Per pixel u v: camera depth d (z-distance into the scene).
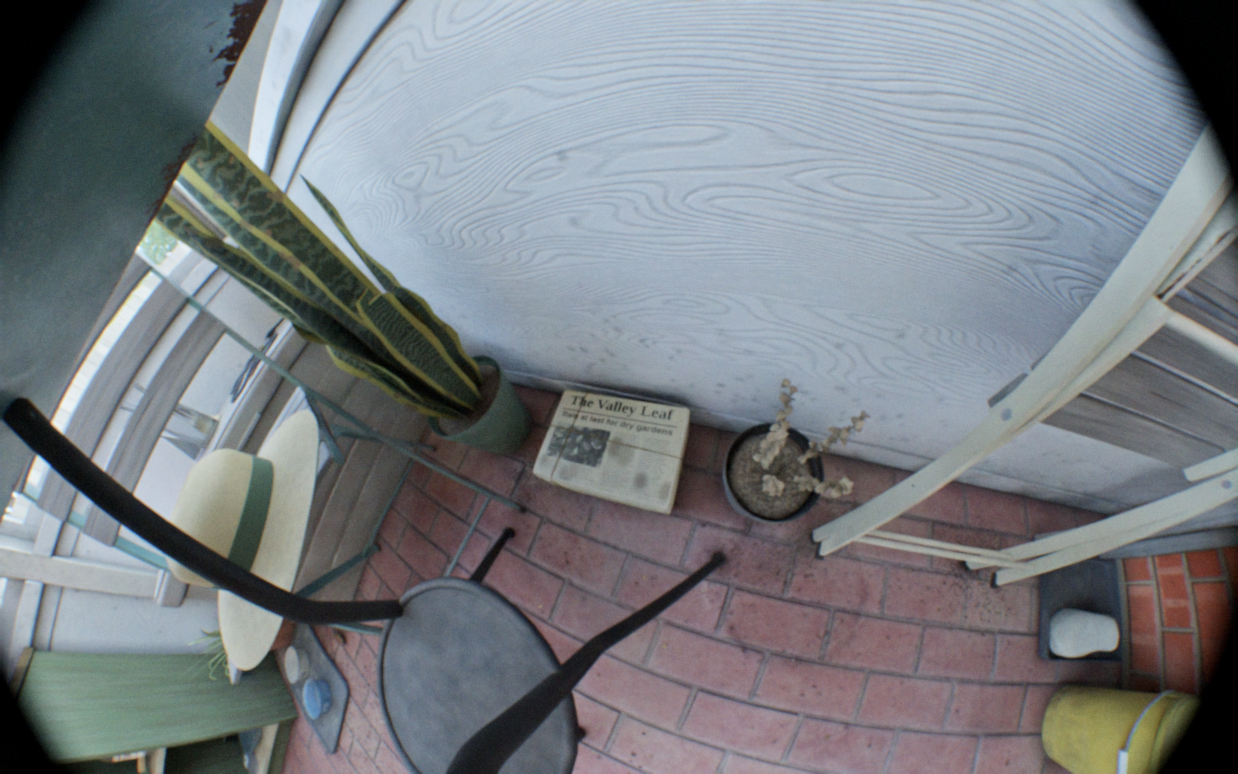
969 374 0.200
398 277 0.501
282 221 0.221
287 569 0.157
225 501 0.147
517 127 0.188
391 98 0.162
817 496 0.352
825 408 0.394
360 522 0.621
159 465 0.228
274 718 0.304
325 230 0.404
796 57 0.087
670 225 0.246
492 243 0.344
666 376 0.503
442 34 0.110
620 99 0.150
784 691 0.307
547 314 0.461
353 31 0.091
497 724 0.077
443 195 0.281
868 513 0.261
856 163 0.125
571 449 0.536
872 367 0.279
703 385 0.483
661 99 0.143
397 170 0.251
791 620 0.371
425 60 0.130
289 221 0.227
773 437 0.289
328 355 0.511
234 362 0.483
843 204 0.156
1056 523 0.209
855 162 0.125
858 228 0.164
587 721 0.353
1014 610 0.194
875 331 0.237
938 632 0.253
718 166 0.177
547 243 0.319
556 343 0.539
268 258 0.163
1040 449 0.190
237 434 0.322
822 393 0.367
